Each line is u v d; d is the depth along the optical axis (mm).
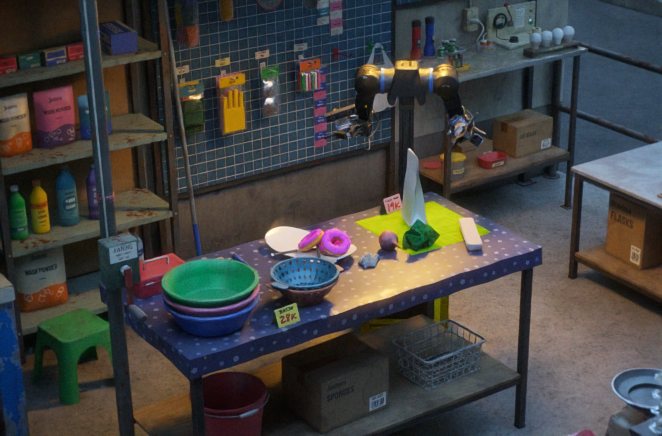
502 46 6581
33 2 5310
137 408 5109
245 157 6114
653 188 5647
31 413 5089
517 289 6015
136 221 5529
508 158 6702
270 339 4064
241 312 4003
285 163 6255
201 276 4211
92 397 5192
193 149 5939
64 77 5495
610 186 5713
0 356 4414
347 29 6192
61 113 5295
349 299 4270
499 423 4961
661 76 9038
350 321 4226
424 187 6873
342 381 4453
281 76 6077
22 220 5332
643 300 5889
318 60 6053
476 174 6501
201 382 3995
